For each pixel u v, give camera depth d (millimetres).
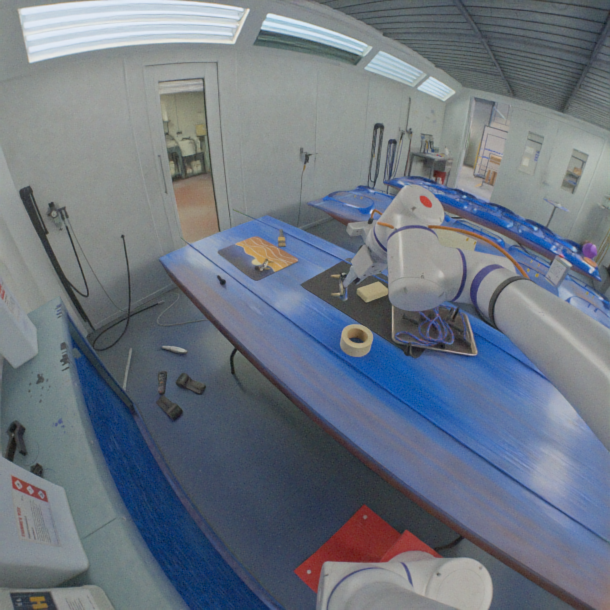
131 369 1682
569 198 3477
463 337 942
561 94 1869
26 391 528
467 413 707
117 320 2053
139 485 716
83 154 1271
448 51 1996
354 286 1177
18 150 919
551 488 476
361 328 921
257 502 1114
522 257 1533
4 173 902
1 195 922
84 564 259
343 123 2840
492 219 2040
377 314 1042
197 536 832
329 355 891
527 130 3479
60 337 702
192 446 1317
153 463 1104
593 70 939
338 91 2499
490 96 3608
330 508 1099
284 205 2923
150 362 1742
